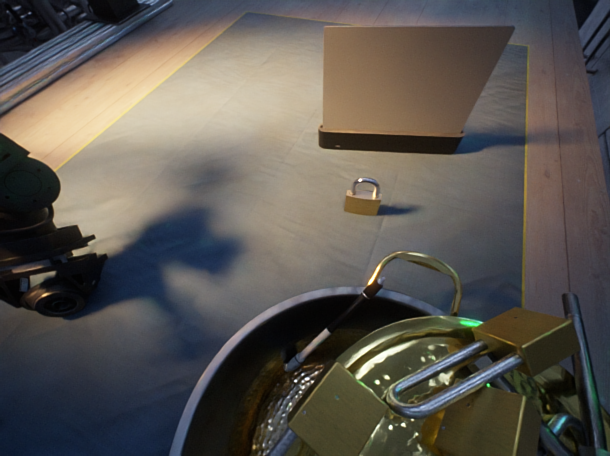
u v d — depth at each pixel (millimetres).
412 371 224
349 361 219
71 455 292
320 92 621
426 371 214
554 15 773
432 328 241
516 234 409
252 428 291
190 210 459
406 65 387
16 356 348
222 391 275
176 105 619
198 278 394
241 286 385
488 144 511
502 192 451
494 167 481
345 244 412
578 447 199
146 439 296
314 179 483
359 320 324
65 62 710
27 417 312
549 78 615
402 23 787
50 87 685
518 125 536
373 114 459
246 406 296
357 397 182
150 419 306
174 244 425
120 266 409
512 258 389
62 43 744
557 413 226
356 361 221
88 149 553
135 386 324
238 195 471
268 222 439
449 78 396
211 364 254
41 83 679
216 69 694
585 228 410
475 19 781
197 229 438
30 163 279
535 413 175
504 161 487
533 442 168
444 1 853
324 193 465
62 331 362
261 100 614
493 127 536
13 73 673
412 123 465
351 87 423
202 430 252
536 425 173
